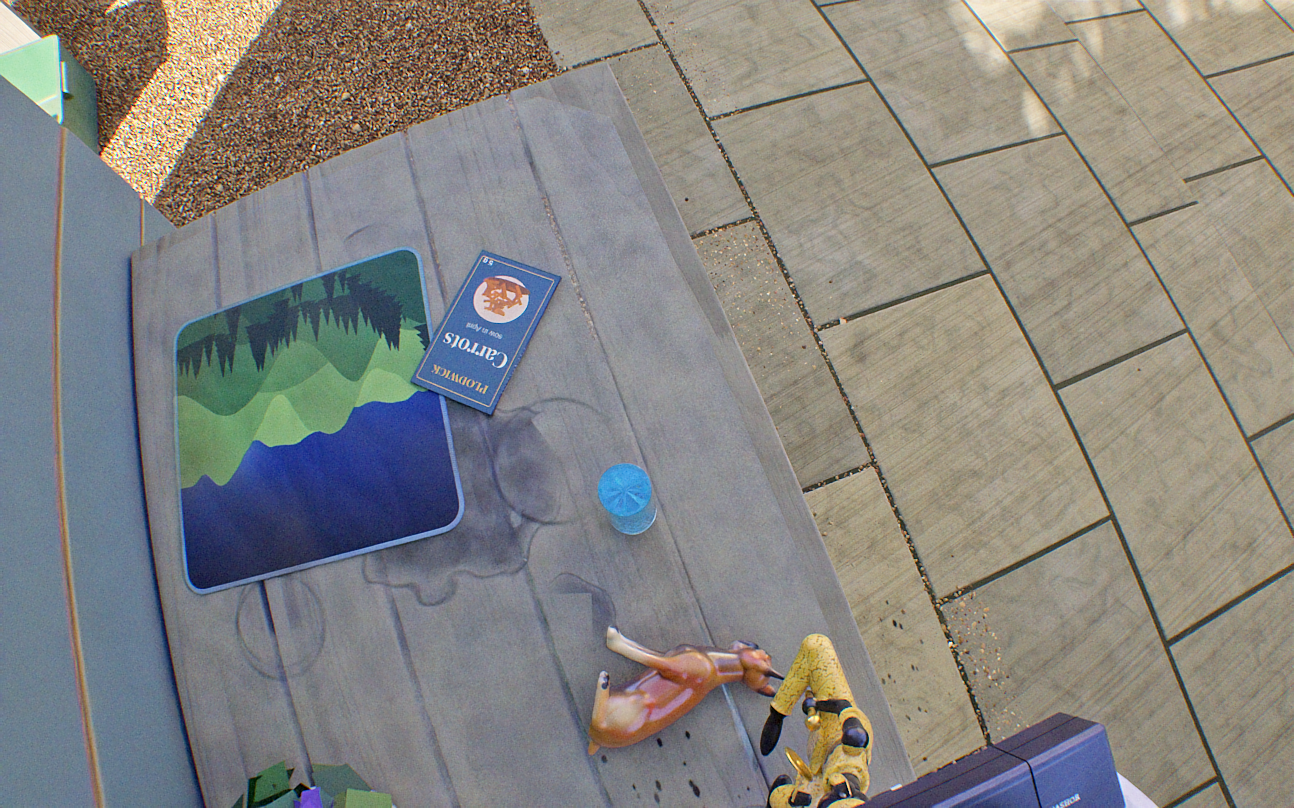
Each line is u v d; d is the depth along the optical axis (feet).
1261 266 5.063
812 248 5.152
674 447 1.740
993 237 5.160
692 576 1.648
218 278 1.966
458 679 1.589
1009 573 4.419
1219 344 4.853
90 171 1.873
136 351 1.876
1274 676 4.092
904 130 5.485
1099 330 4.911
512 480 1.727
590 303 1.860
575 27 5.917
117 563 1.553
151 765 1.399
